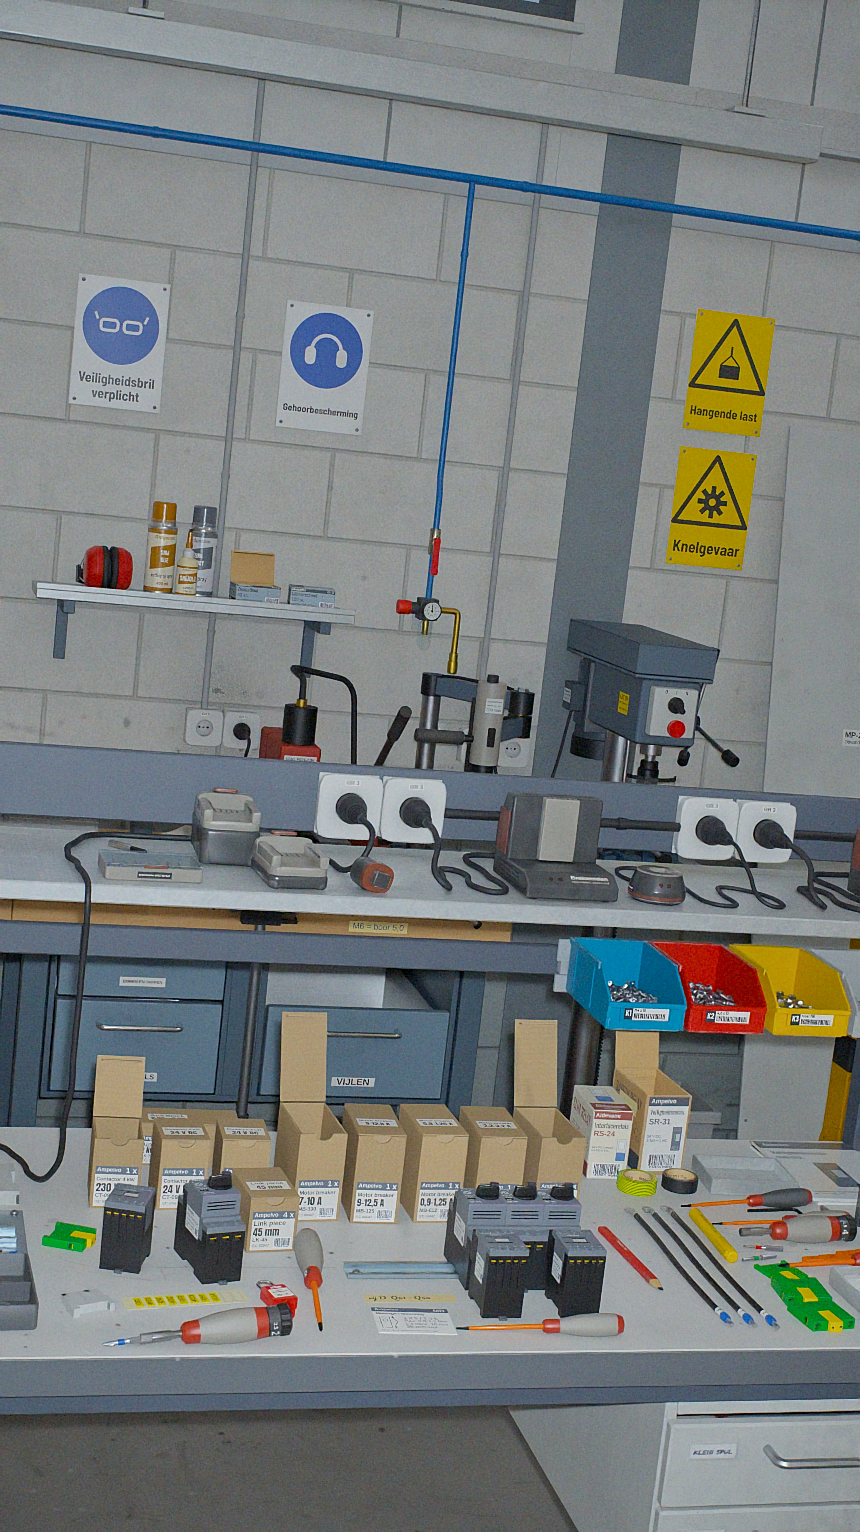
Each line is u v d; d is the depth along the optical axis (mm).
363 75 3835
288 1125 2404
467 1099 4110
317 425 4463
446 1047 4090
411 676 4625
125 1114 2403
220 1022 3948
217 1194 2177
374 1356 2043
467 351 4520
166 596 4232
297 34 4249
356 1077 4037
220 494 4428
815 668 4769
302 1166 2354
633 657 4241
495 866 2522
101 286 4295
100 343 4315
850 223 4689
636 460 4658
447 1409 3834
